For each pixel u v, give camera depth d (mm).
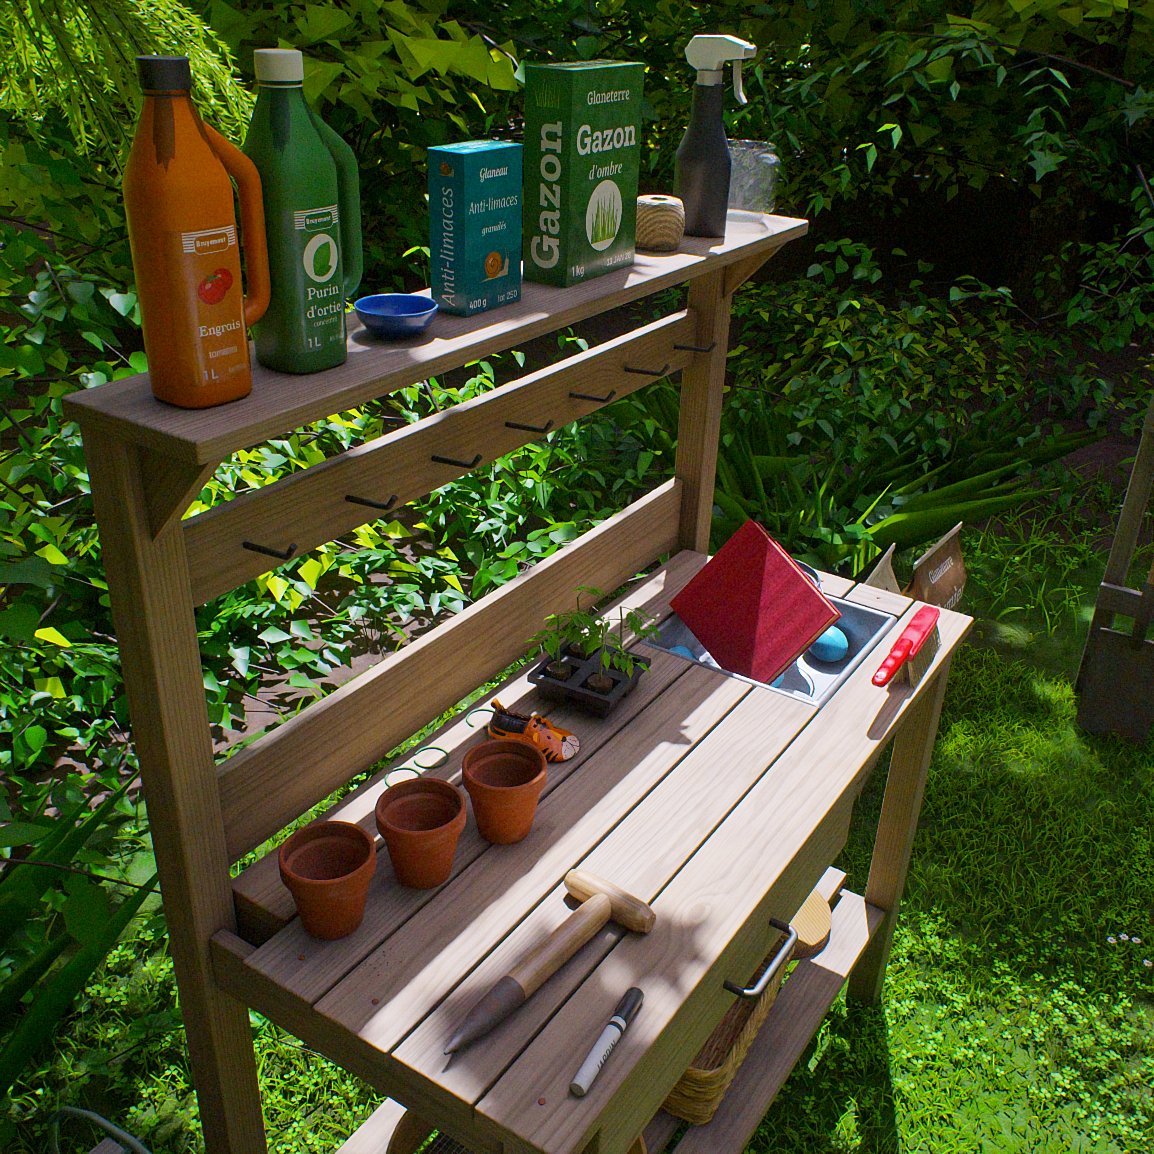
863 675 1761
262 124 1006
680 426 2031
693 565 2060
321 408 1045
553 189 1368
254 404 1018
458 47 4556
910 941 2435
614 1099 1103
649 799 1484
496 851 1388
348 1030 1154
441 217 1247
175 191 917
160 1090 2044
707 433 2014
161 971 2251
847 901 2197
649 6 5272
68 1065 2065
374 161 6602
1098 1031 2263
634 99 1422
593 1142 1133
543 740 1547
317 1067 2120
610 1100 1095
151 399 1020
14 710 2776
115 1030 2128
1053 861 2700
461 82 6302
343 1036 1162
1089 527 4350
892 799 2080
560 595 1812
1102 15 5231
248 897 1308
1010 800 2860
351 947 1247
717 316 1918
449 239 1251
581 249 1415
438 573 3129
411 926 1277
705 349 1859
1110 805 2873
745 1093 1817
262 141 1007
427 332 1227
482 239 1264
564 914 1301
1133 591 3098
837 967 2052
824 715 1664
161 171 914
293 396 1040
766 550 1810
